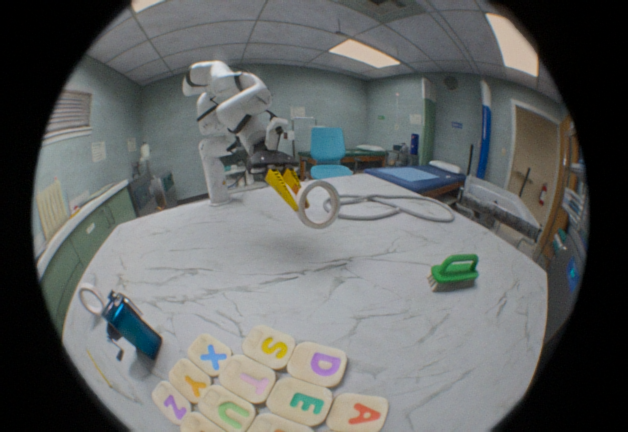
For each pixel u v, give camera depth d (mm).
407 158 3128
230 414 102
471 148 1008
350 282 357
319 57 2154
